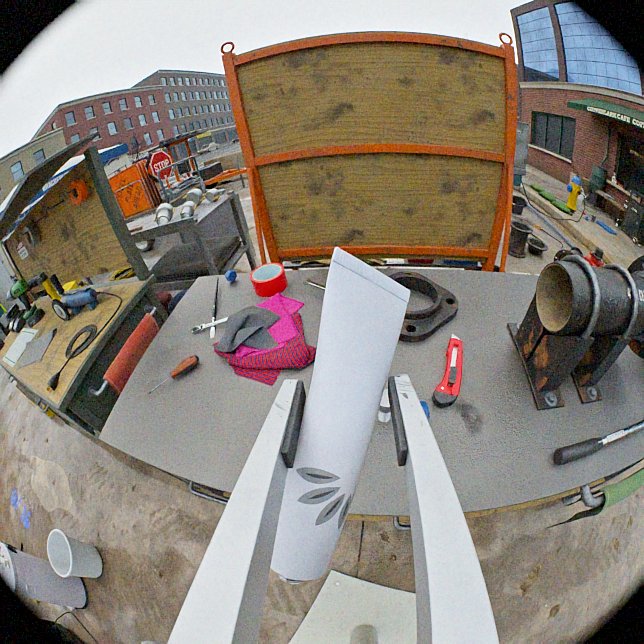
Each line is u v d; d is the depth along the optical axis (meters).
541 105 4.537
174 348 0.589
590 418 0.306
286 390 0.089
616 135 2.085
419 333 0.502
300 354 0.495
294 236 1.286
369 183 1.040
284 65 0.688
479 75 0.579
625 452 0.223
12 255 0.848
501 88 0.587
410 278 0.610
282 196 1.137
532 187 4.092
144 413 0.458
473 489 0.296
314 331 0.570
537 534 0.664
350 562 0.798
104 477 1.087
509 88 0.563
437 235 1.159
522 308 0.535
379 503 0.312
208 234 2.129
